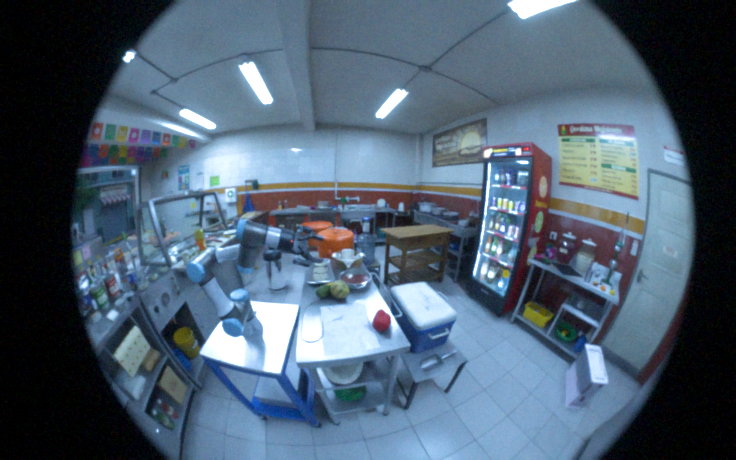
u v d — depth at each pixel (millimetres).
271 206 3798
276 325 692
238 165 3243
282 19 508
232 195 3272
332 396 766
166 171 2196
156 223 577
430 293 1157
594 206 1005
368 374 680
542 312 1410
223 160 3047
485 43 862
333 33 943
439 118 3148
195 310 854
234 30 456
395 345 583
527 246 1540
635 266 463
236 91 1505
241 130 3026
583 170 1075
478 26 670
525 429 436
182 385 365
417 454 494
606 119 560
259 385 647
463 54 1137
